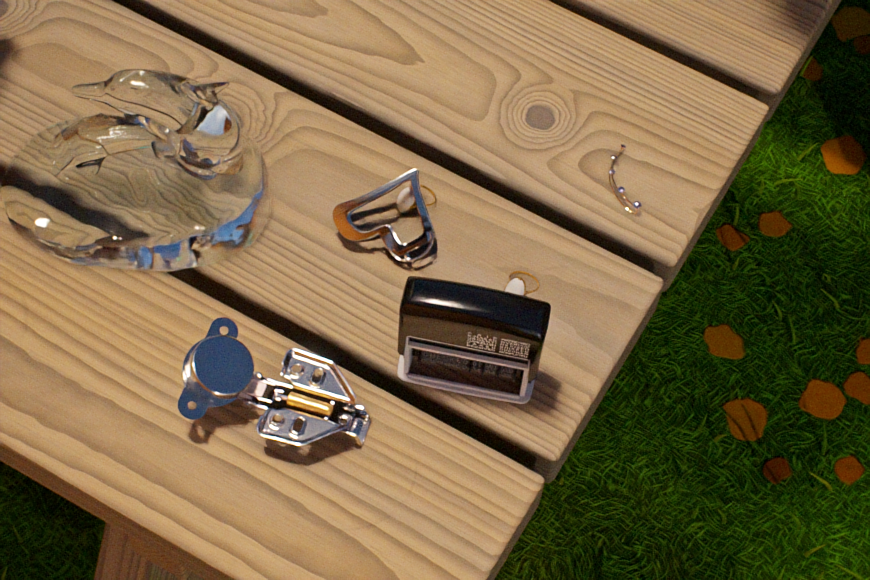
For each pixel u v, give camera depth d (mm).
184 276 990
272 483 909
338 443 922
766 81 1052
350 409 920
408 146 1036
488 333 876
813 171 1907
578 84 1045
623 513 1700
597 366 951
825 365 1789
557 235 991
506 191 1018
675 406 1759
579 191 1007
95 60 1038
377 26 1060
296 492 907
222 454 916
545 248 987
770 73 1055
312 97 1050
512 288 955
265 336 952
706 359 1787
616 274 980
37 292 959
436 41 1056
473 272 977
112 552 1061
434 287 877
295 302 963
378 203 997
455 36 1059
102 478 907
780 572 1677
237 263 973
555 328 962
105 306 957
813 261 1850
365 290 968
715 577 1671
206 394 900
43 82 1028
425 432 927
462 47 1055
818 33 1093
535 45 1058
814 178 1902
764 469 1729
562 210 1003
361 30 1058
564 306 969
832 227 1872
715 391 1770
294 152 1011
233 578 885
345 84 1038
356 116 1040
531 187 1007
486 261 981
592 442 1736
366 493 909
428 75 1043
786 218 1876
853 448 1745
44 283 962
